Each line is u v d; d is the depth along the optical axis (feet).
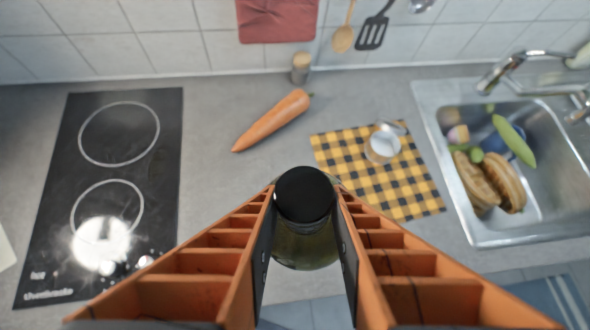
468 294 0.232
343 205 0.404
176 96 2.377
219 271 0.290
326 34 2.304
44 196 1.940
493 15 2.346
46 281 1.722
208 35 2.167
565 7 2.367
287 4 1.811
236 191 2.077
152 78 2.464
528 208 2.784
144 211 1.946
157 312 0.250
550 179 2.666
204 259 0.287
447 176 2.245
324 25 2.220
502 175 2.342
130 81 2.433
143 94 2.361
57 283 1.721
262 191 0.477
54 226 1.861
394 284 0.232
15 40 1.998
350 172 2.209
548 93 2.047
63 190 1.967
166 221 1.928
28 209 1.914
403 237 0.322
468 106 2.630
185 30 2.100
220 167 2.150
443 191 2.200
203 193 2.052
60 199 1.939
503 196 2.473
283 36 1.987
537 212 2.772
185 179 2.088
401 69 2.728
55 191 1.960
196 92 2.434
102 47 2.143
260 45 2.320
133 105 2.308
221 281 0.238
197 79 2.495
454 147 2.894
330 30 2.272
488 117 2.858
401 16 2.236
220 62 2.434
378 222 0.369
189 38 2.169
